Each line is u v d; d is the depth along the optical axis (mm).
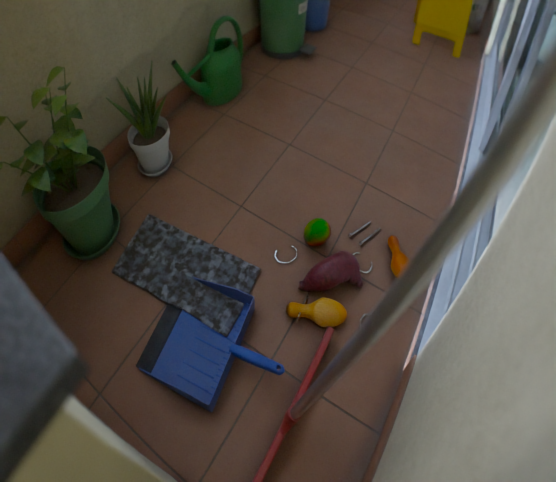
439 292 908
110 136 1130
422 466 362
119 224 1002
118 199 1095
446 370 448
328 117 1343
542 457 153
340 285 927
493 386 269
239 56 1355
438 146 1266
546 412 169
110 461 282
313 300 902
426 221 1054
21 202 898
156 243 993
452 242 221
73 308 871
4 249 881
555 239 246
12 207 874
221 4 1368
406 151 1241
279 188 1124
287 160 1198
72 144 726
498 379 264
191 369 790
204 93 1308
